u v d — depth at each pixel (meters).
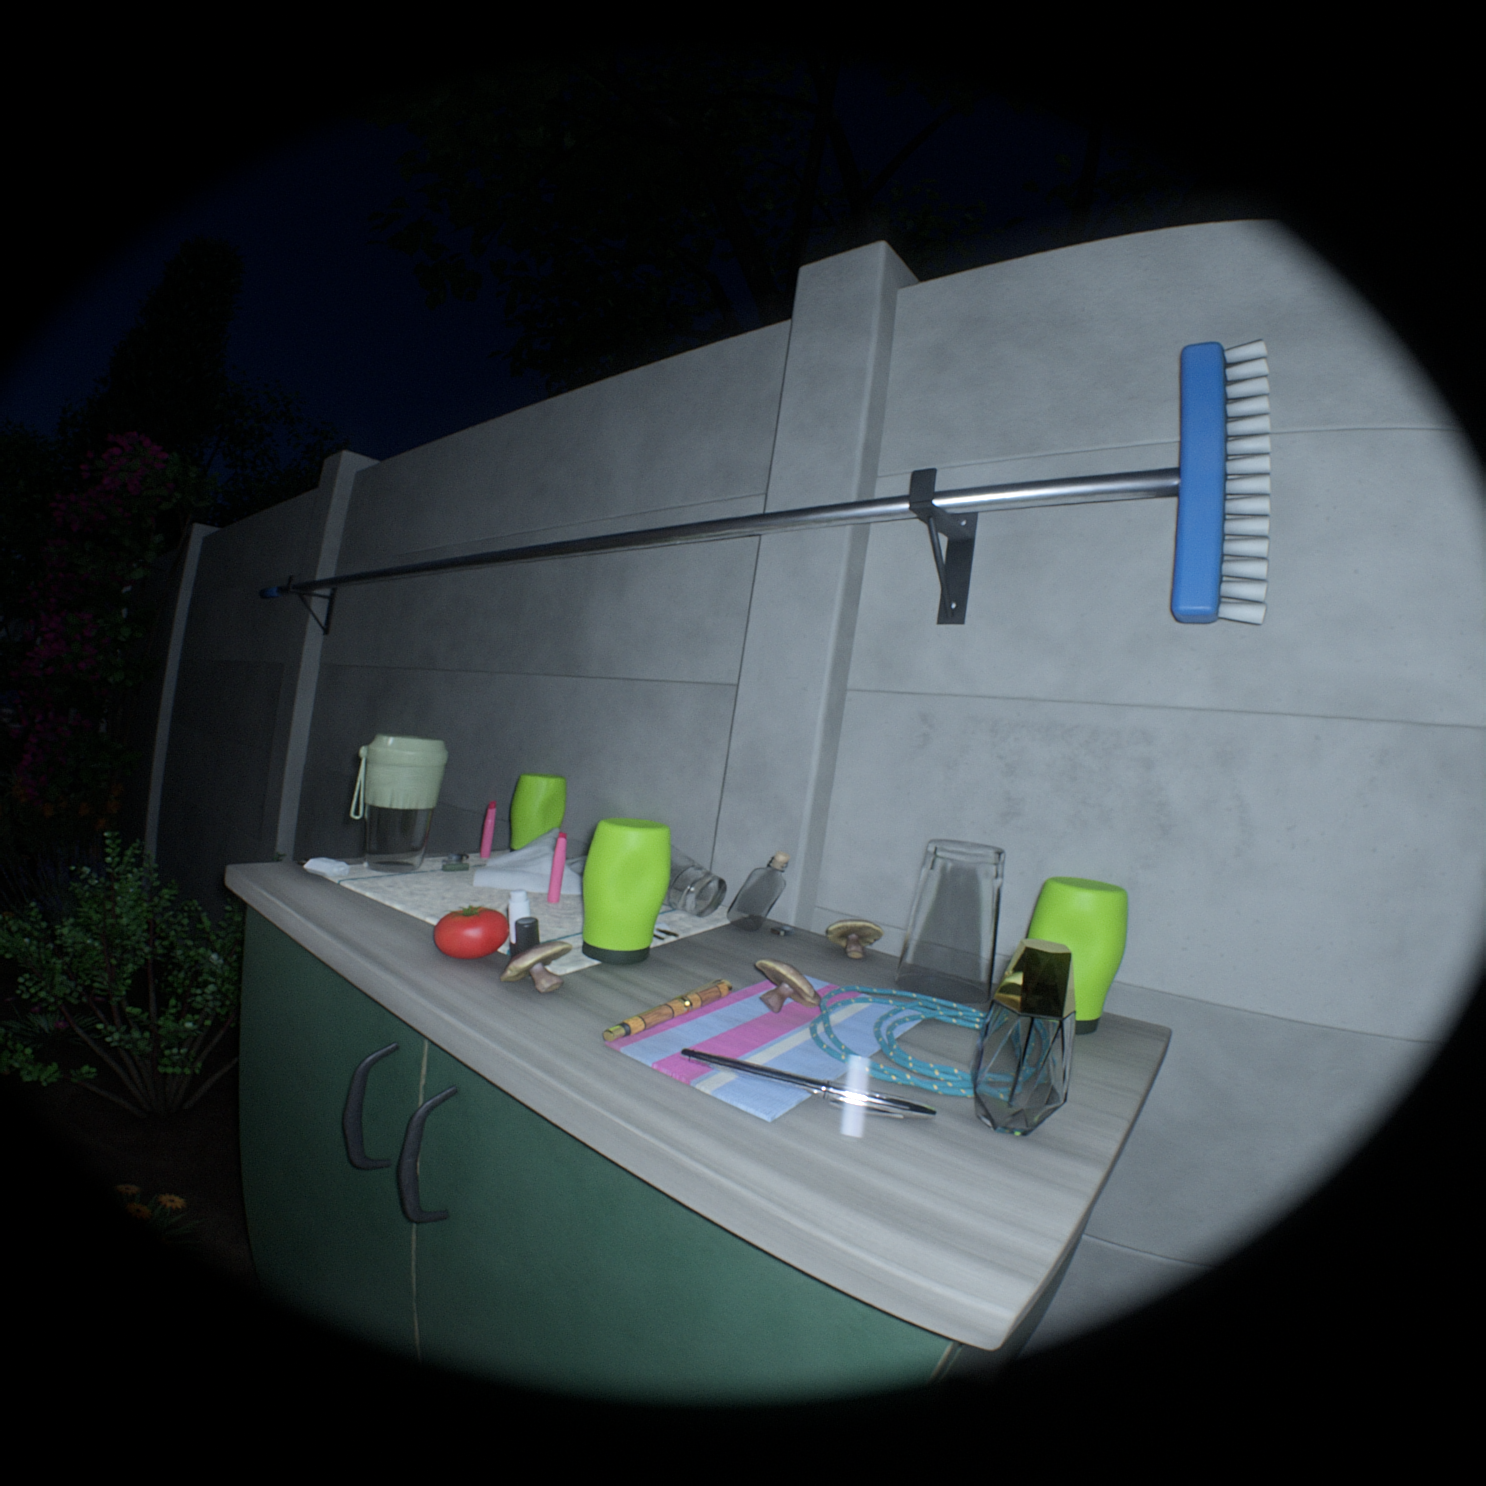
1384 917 0.500
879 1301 0.249
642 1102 0.370
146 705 3.100
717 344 1.027
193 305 11.783
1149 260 0.653
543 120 5.517
